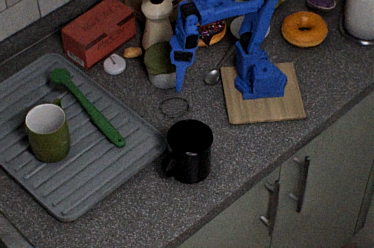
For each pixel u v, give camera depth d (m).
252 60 1.681
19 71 1.790
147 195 1.594
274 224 1.817
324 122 1.710
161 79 1.745
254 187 1.719
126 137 1.679
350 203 2.247
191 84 1.778
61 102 1.750
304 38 1.812
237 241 1.829
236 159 1.644
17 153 1.654
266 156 1.647
